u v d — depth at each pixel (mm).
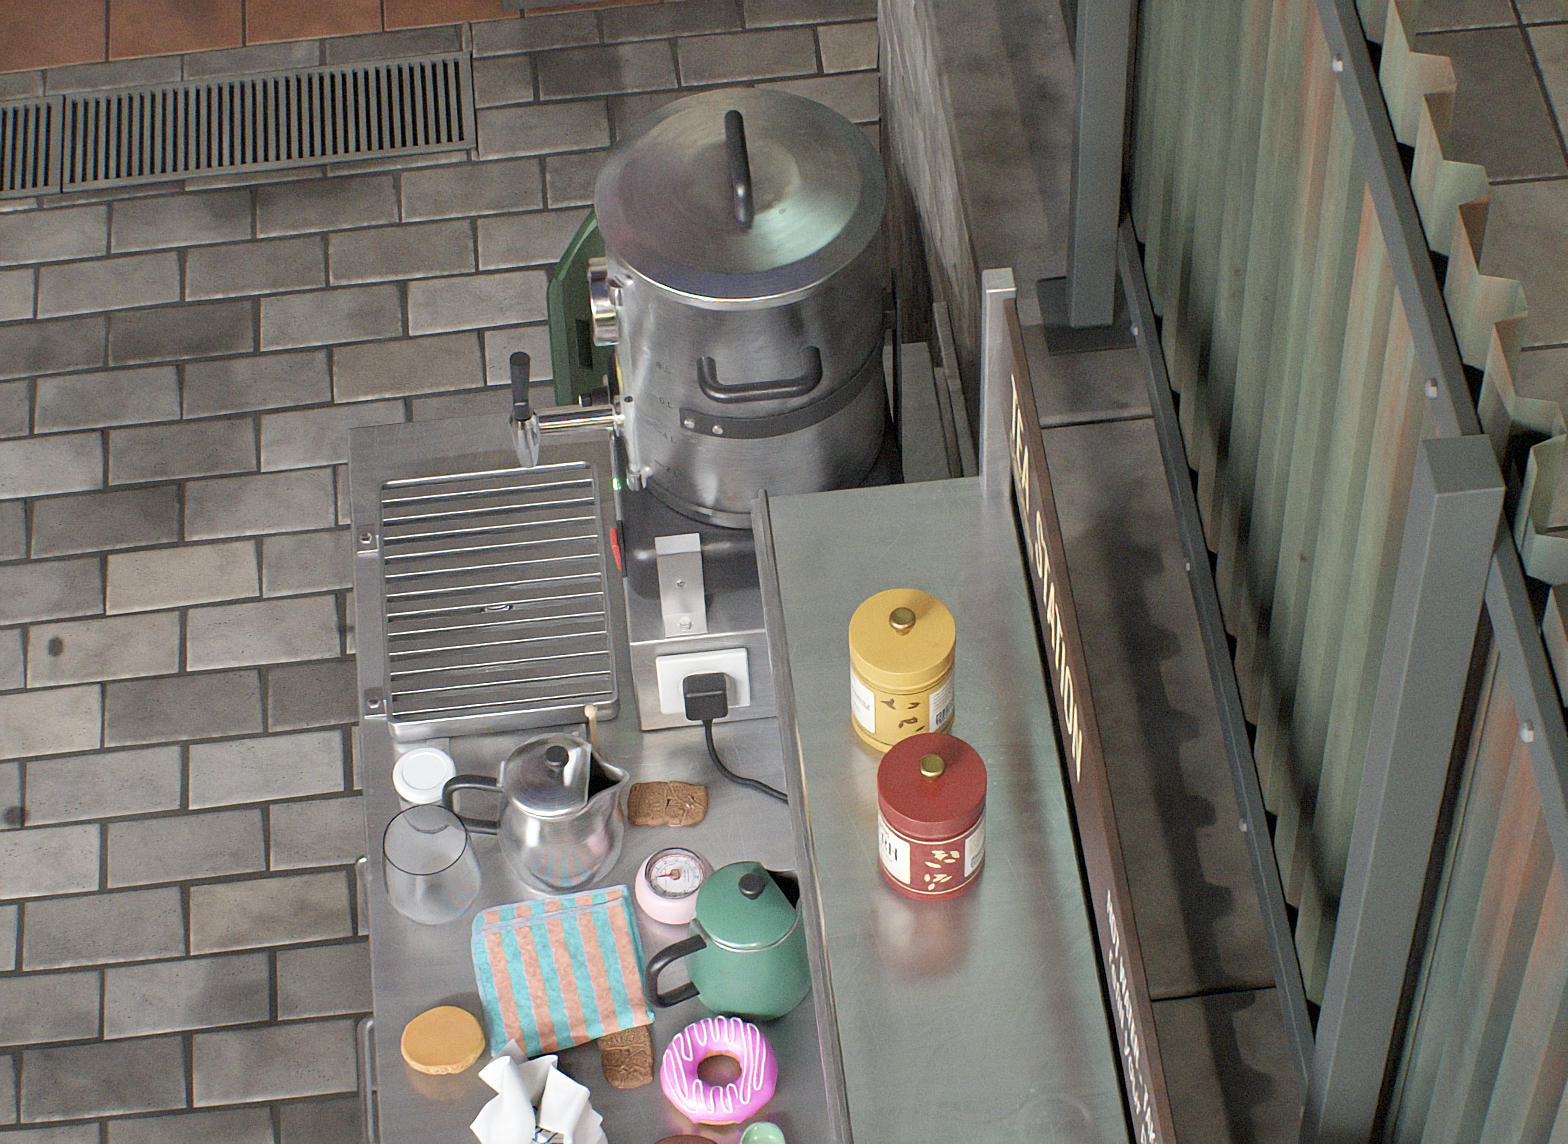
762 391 3050
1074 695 2638
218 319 4931
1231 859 3054
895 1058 2719
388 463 3625
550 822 3238
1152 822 3079
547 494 3554
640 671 3342
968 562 3000
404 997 3250
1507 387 1971
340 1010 4266
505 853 3304
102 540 4703
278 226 5031
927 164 4146
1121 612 3214
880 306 3175
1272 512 2754
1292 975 2822
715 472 3207
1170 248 3108
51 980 4300
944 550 3008
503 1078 3111
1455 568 1988
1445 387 2058
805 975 3206
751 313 3033
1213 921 3018
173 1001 4278
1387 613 2406
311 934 4331
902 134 4420
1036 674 2929
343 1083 4206
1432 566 1984
